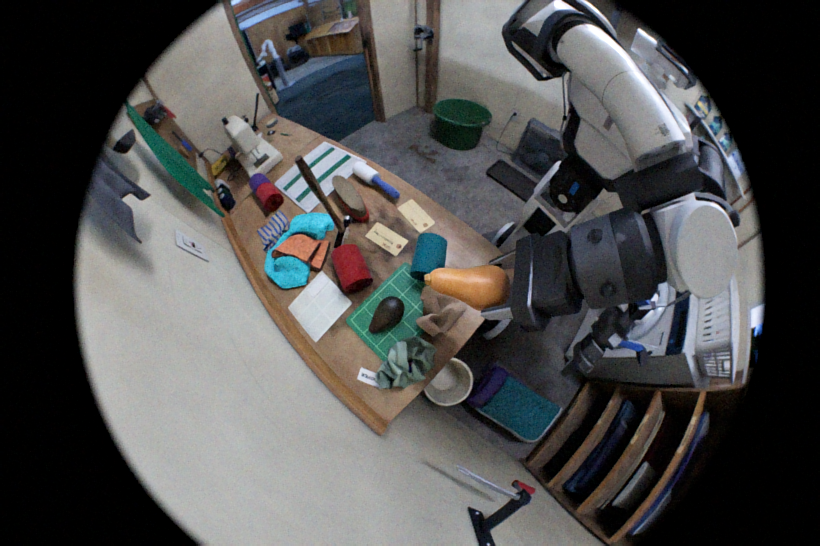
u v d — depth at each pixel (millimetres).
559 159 1341
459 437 820
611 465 496
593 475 505
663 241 83
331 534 94
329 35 2543
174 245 235
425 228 630
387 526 151
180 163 286
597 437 691
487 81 1262
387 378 475
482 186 1642
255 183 622
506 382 994
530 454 1037
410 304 565
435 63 1324
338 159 723
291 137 806
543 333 1305
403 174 1679
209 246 396
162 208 218
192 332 187
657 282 94
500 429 1128
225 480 72
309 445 230
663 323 515
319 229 594
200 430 96
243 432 151
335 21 2247
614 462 498
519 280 213
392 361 473
